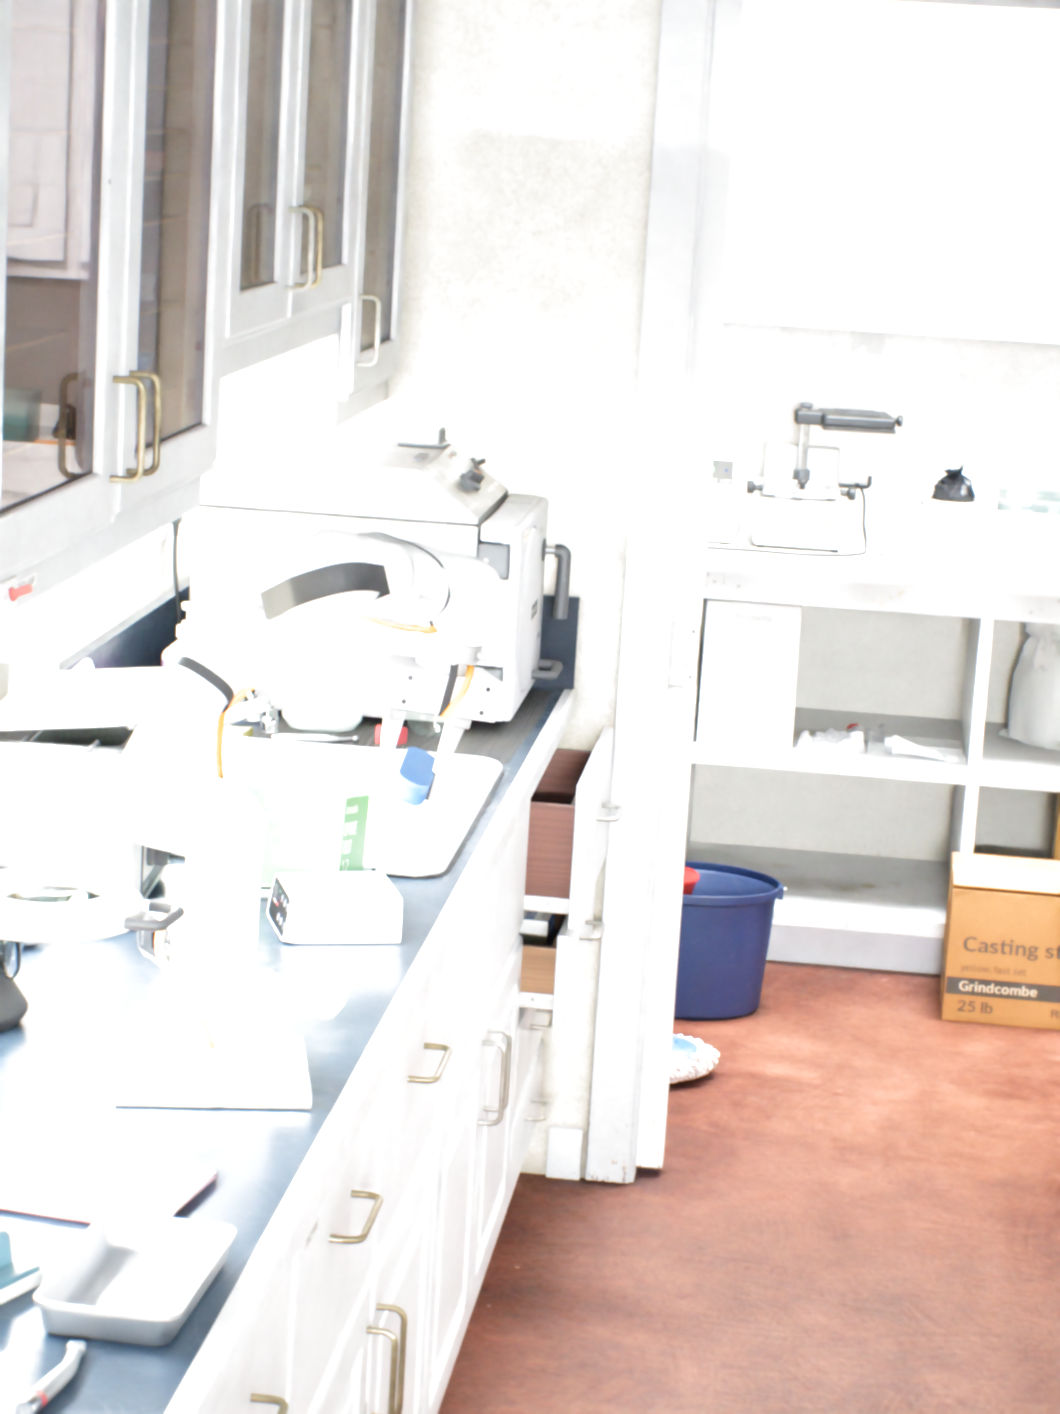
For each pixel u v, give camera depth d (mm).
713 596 6598
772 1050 6137
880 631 7151
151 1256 2569
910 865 7178
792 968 6735
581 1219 5147
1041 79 6567
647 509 5091
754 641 6683
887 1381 4558
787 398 7086
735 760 6664
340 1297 3093
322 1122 2930
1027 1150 5625
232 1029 2952
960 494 6736
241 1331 2456
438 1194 3875
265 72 3988
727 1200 5277
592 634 5159
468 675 3260
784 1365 4594
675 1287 4874
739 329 7068
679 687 5212
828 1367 4596
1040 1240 5173
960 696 7160
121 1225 2580
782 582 6575
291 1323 2811
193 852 2963
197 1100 2947
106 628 4571
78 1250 2500
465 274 5067
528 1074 5067
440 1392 4078
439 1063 3775
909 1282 4952
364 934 3547
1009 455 7054
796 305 6737
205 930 2970
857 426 6737
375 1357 3396
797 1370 4579
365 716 4842
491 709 3287
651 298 5023
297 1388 2862
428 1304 3882
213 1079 2961
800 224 6703
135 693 3592
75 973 3368
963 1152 5594
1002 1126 5752
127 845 3510
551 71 4988
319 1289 2949
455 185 5041
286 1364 2788
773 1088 5898
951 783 7202
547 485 5119
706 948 6264
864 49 6596
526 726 4836
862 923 6698
